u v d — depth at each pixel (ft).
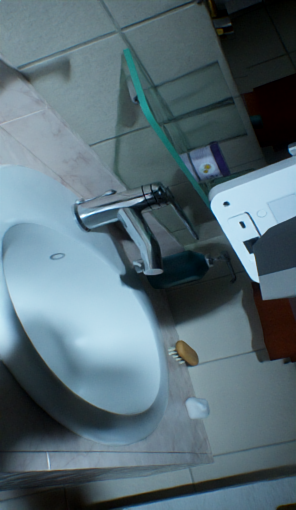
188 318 4.089
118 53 2.376
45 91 2.508
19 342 1.818
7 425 1.721
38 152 2.808
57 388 1.931
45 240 2.599
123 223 2.715
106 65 2.426
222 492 3.015
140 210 2.738
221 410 3.756
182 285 4.211
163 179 3.370
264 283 0.199
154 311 3.436
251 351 3.854
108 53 2.366
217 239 4.280
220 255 3.846
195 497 3.045
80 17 2.178
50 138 2.721
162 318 3.840
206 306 4.085
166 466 2.971
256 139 3.148
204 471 3.637
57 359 3.171
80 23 2.203
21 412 1.816
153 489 3.688
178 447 3.092
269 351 3.515
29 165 2.716
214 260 3.878
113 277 3.096
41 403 1.902
